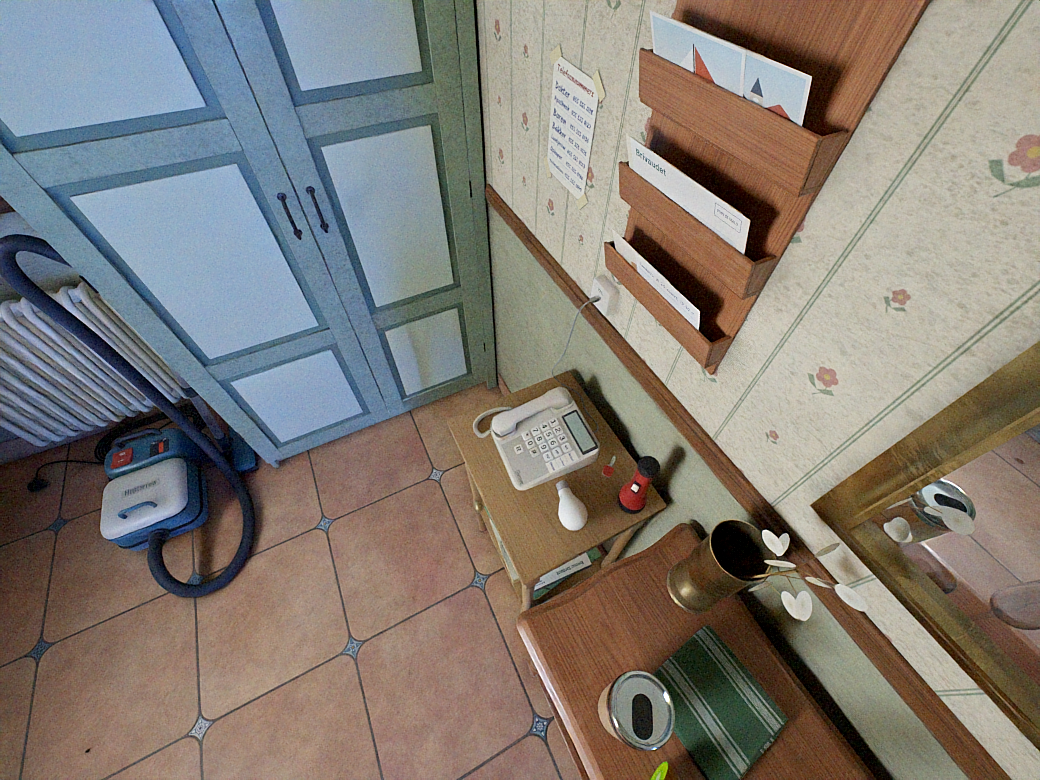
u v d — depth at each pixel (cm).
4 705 134.5
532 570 86.9
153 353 167.6
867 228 43.2
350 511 171.4
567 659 74.5
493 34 95.8
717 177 55.8
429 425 195.4
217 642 144.5
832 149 41.7
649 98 57.3
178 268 108.5
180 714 133.1
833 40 39.7
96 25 75.4
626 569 83.3
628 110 66.9
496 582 155.8
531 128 95.3
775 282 54.5
